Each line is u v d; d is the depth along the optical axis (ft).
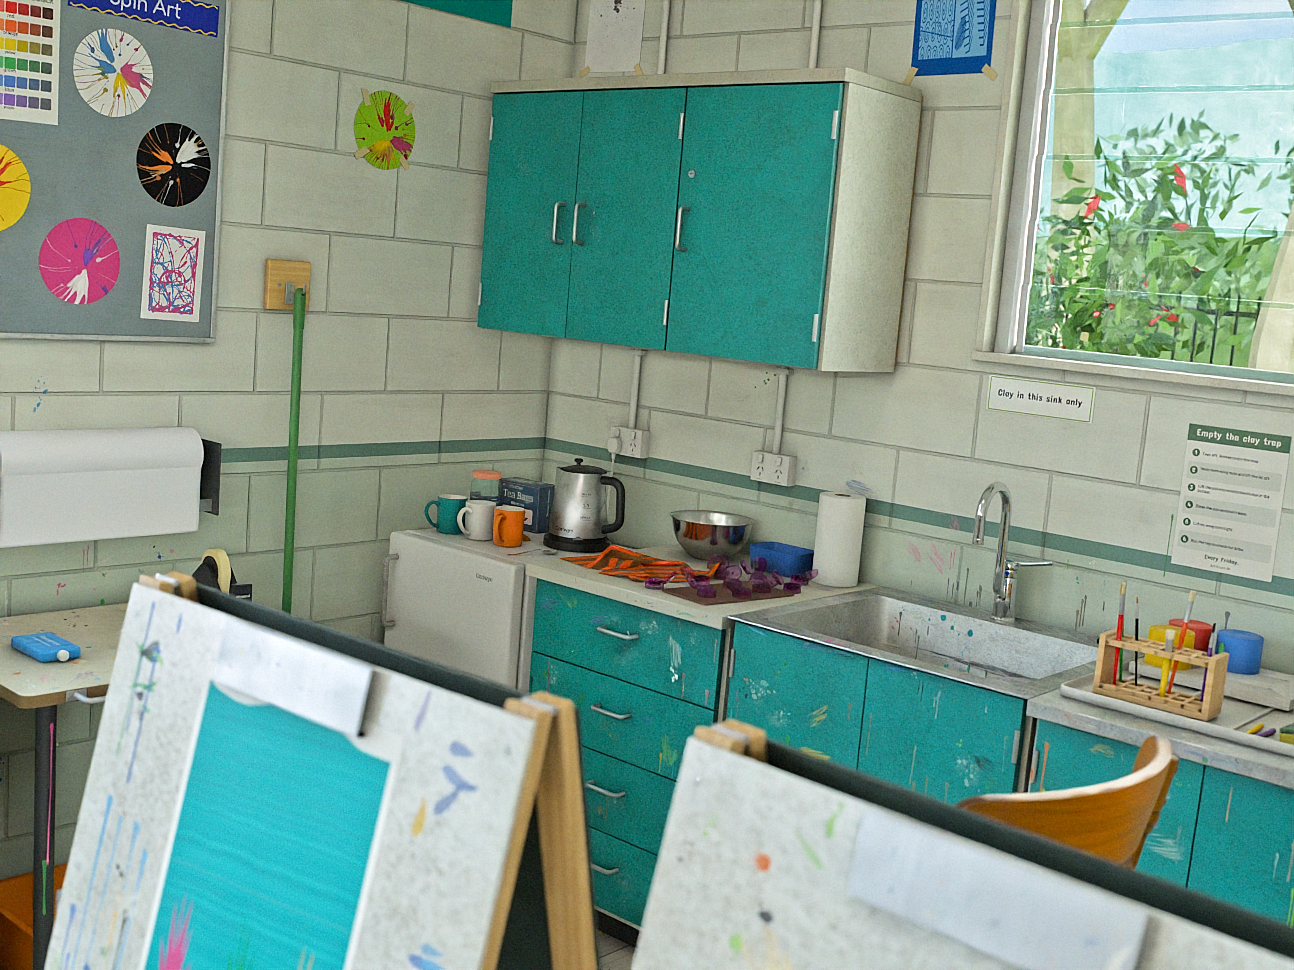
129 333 10.542
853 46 11.449
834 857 3.539
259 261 11.319
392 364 12.460
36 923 8.958
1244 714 8.493
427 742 4.160
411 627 12.319
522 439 13.759
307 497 12.007
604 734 10.908
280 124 11.267
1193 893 3.117
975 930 3.208
